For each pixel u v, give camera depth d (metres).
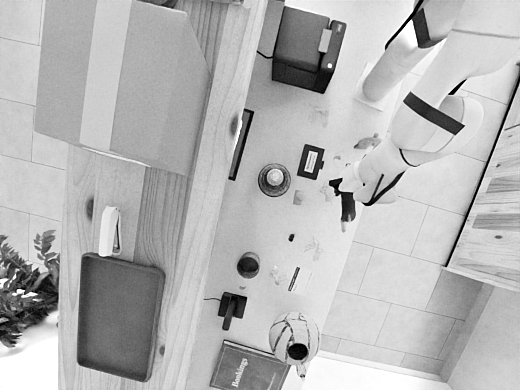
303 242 0.794
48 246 1.045
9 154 1.459
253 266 0.810
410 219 1.498
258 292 0.836
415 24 0.423
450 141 0.261
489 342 1.448
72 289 0.475
